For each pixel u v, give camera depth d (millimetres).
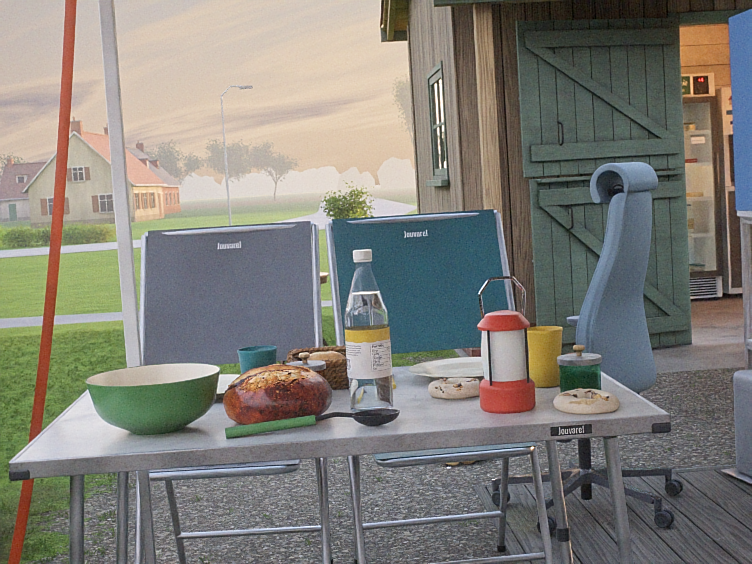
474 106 7078
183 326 3233
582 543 3521
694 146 9811
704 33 9934
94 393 2004
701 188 9707
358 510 3015
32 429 2595
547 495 3706
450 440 1920
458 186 7195
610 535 3585
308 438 1928
